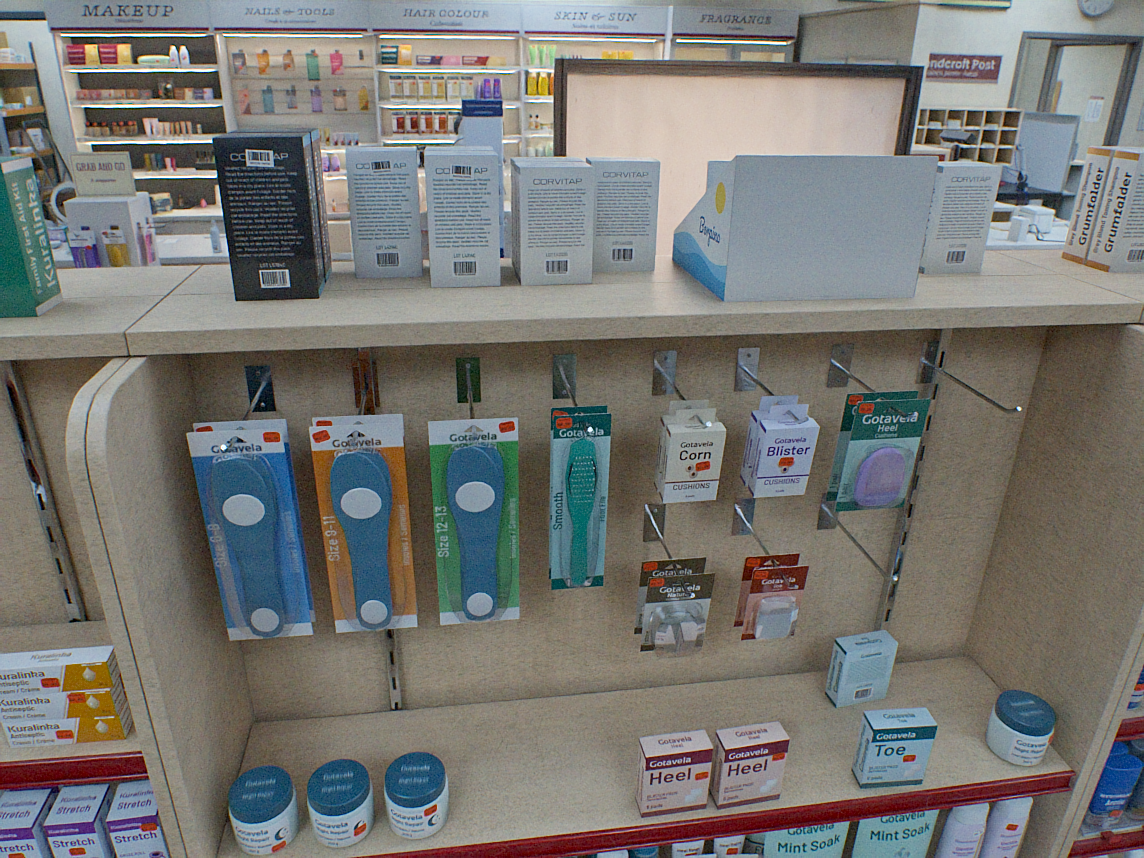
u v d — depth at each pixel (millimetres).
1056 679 1196
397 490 974
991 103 6330
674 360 1116
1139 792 1234
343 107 5555
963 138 2333
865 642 1258
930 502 1279
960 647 1416
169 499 930
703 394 1145
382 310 950
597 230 1120
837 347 1144
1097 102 10155
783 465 1020
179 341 878
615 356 1104
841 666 1255
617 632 1293
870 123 2702
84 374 1011
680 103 2608
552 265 1060
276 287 982
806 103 2651
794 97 2642
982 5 5991
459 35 5372
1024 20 6107
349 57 5530
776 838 1185
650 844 1084
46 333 858
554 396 1112
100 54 5156
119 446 795
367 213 1061
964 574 1349
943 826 1380
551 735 1225
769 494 1043
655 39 5554
